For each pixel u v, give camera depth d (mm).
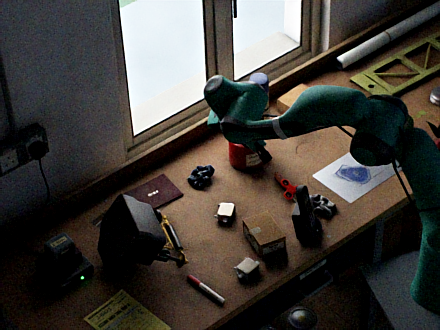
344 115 3007
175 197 3593
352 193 3585
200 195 3604
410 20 4174
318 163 3695
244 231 3459
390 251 4279
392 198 3565
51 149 3515
